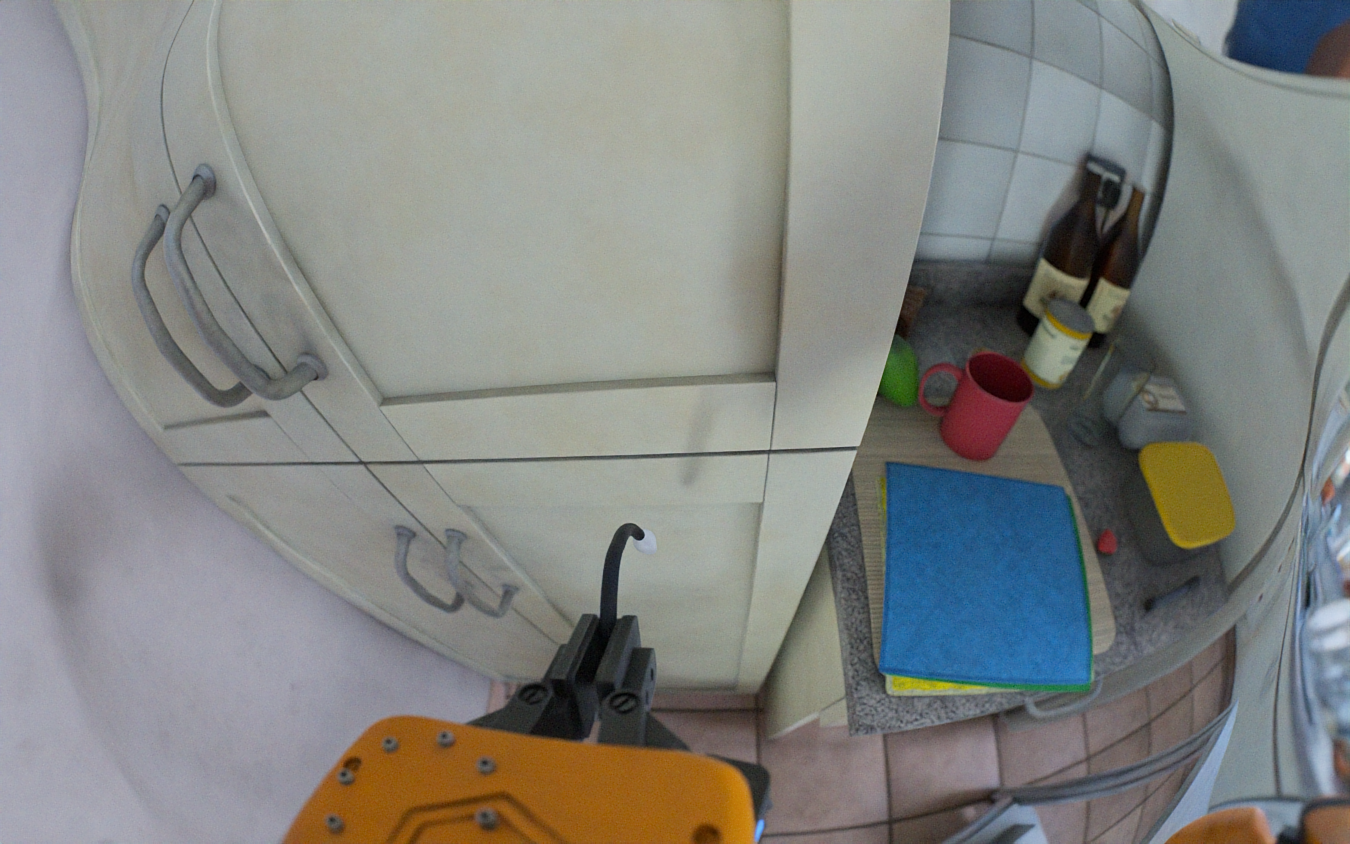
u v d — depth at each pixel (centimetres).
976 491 42.3
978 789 81.4
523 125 13.9
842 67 11.3
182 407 26.6
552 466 28.6
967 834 66.0
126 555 24.6
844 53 10.9
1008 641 32.0
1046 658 30.1
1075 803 66.9
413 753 8.1
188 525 35.8
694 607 51.0
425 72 11.9
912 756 92.0
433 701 83.1
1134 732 72.5
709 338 21.4
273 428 26.9
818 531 34.1
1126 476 40.8
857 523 43.2
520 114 13.5
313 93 11.5
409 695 75.7
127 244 13.5
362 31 10.1
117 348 20.3
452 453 28.0
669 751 8.6
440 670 88.0
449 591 52.8
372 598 60.8
